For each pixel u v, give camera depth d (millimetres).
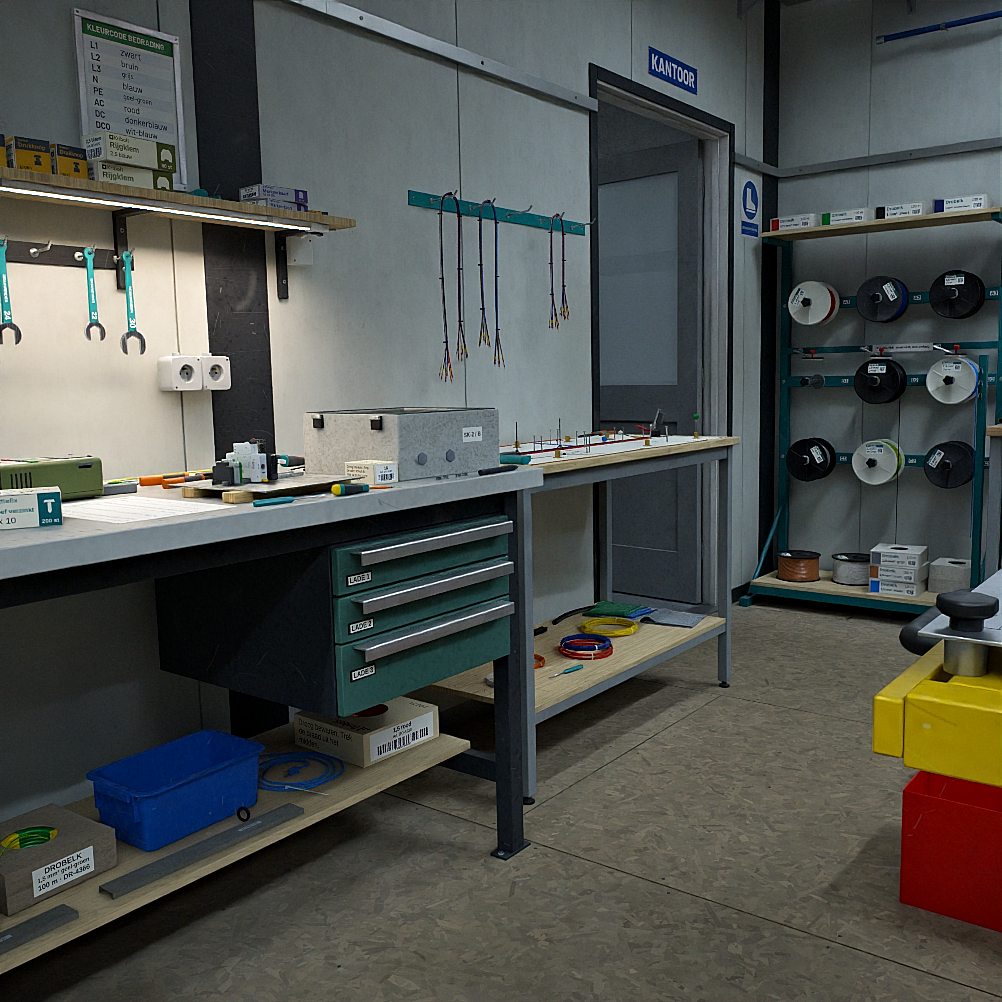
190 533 1471
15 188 1753
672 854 2251
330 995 1763
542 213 3290
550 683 2714
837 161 4573
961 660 671
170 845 1852
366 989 1778
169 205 1994
